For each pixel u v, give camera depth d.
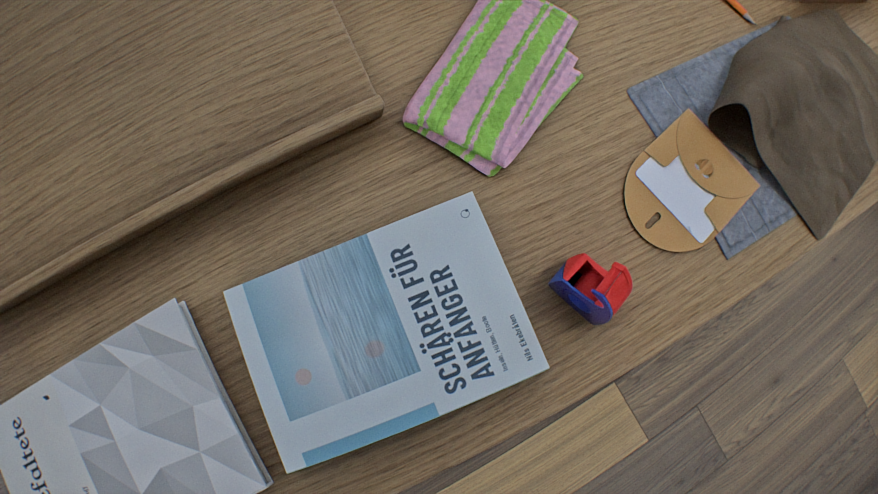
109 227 0.424
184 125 0.431
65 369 0.402
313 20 0.442
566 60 0.482
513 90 0.464
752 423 1.114
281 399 0.392
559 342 0.427
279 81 0.440
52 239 0.417
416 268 0.416
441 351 0.401
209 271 0.443
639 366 1.154
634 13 0.504
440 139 0.459
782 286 1.193
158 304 0.436
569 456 1.108
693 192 0.454
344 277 0.415
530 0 0.497
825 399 1.121
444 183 0.460
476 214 0.426
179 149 0.431
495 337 0.403
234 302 0.410
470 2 0.506
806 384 1.132
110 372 0.402
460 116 0.457
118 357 0.405
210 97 0.433
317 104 0.445
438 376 0.396
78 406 0.394
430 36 0.496
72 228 0.420
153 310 0.415
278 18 0.438
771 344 1.159
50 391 0.397
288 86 0.441
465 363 0.399
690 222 0.447
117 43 0.419
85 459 0.383
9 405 0.393
